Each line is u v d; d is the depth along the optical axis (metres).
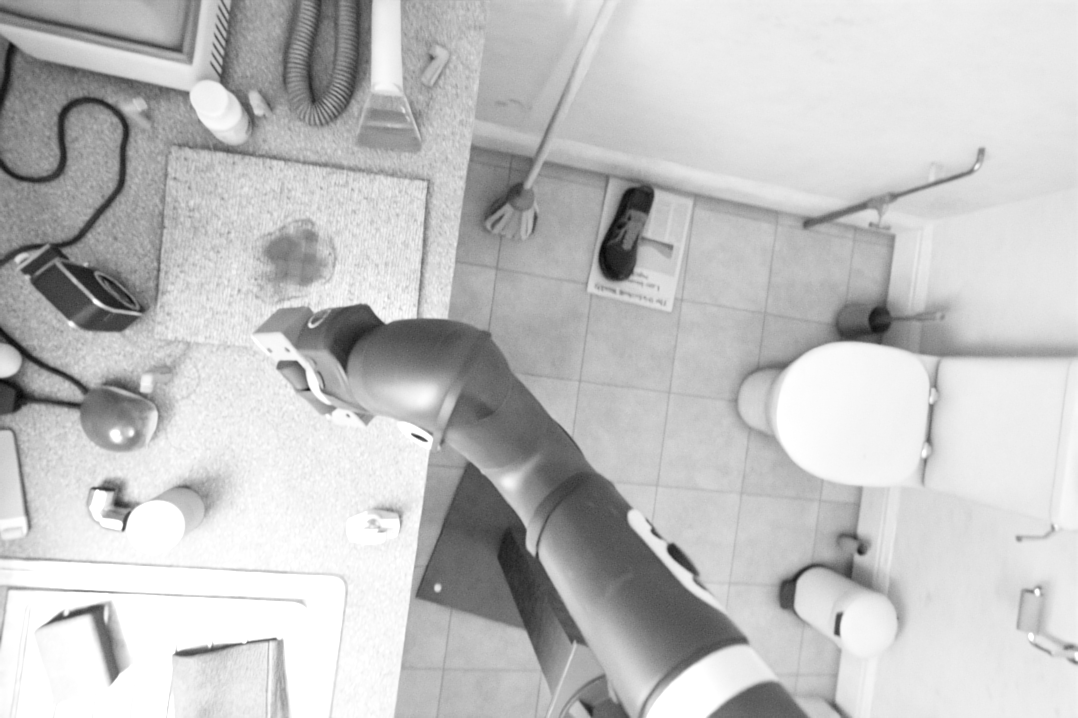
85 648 0.780
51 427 0.794
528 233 1.782
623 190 1.914
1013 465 1.454
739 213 2.012
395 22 0.806
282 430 0.858
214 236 0.824
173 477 0.828
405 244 0.881
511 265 1.843
